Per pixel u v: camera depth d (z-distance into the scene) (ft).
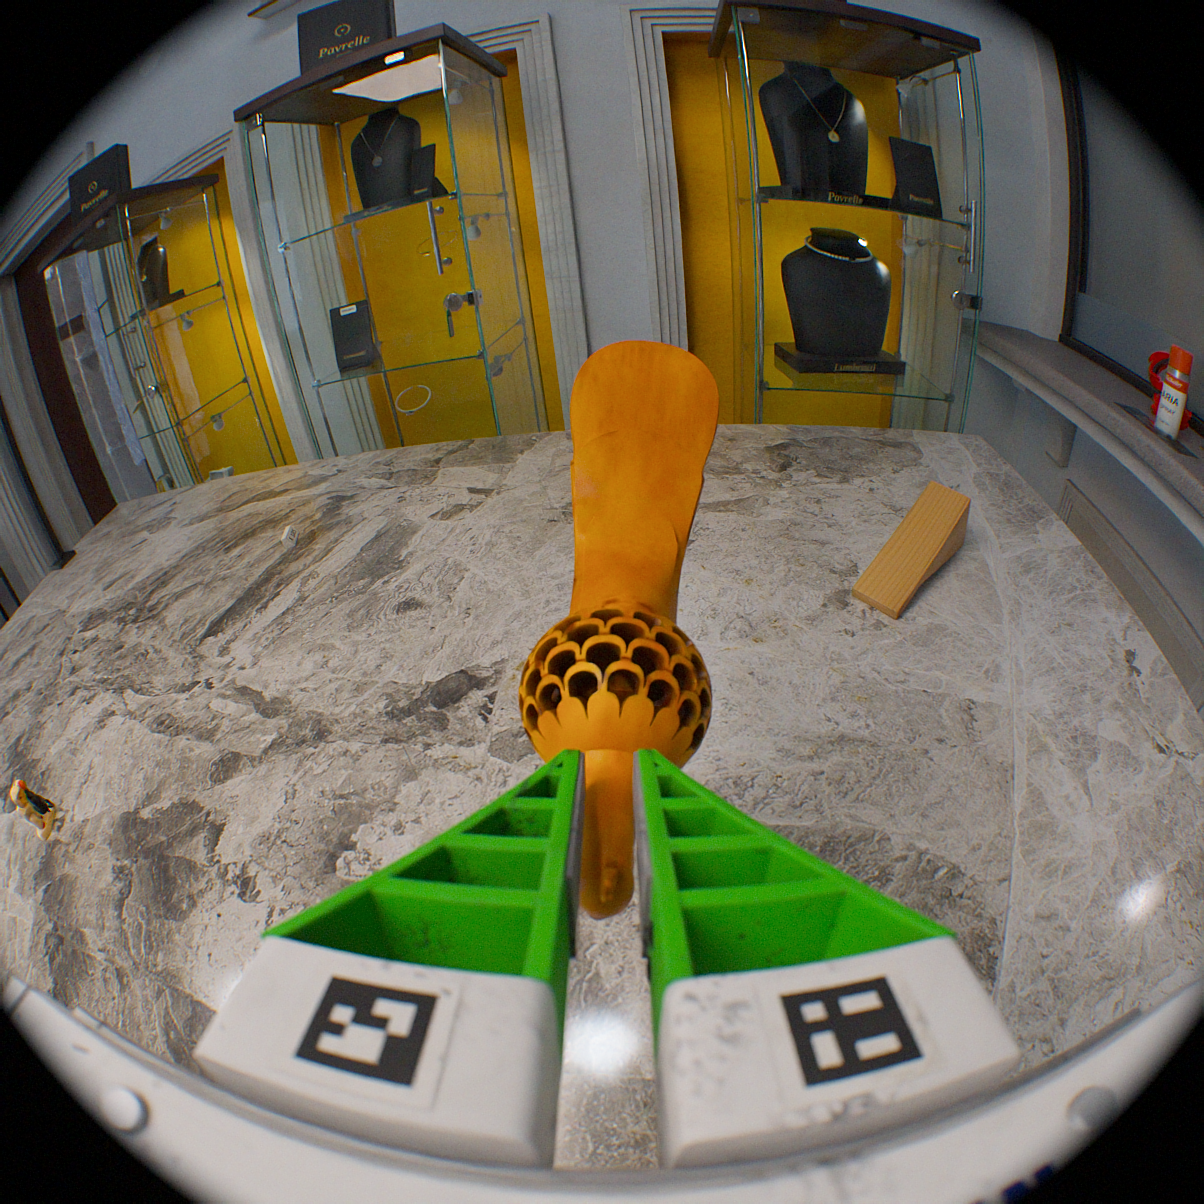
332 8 1.664
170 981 0.816
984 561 1.748
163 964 0.847
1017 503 2.044
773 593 1.723
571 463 0.686
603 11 2.386
